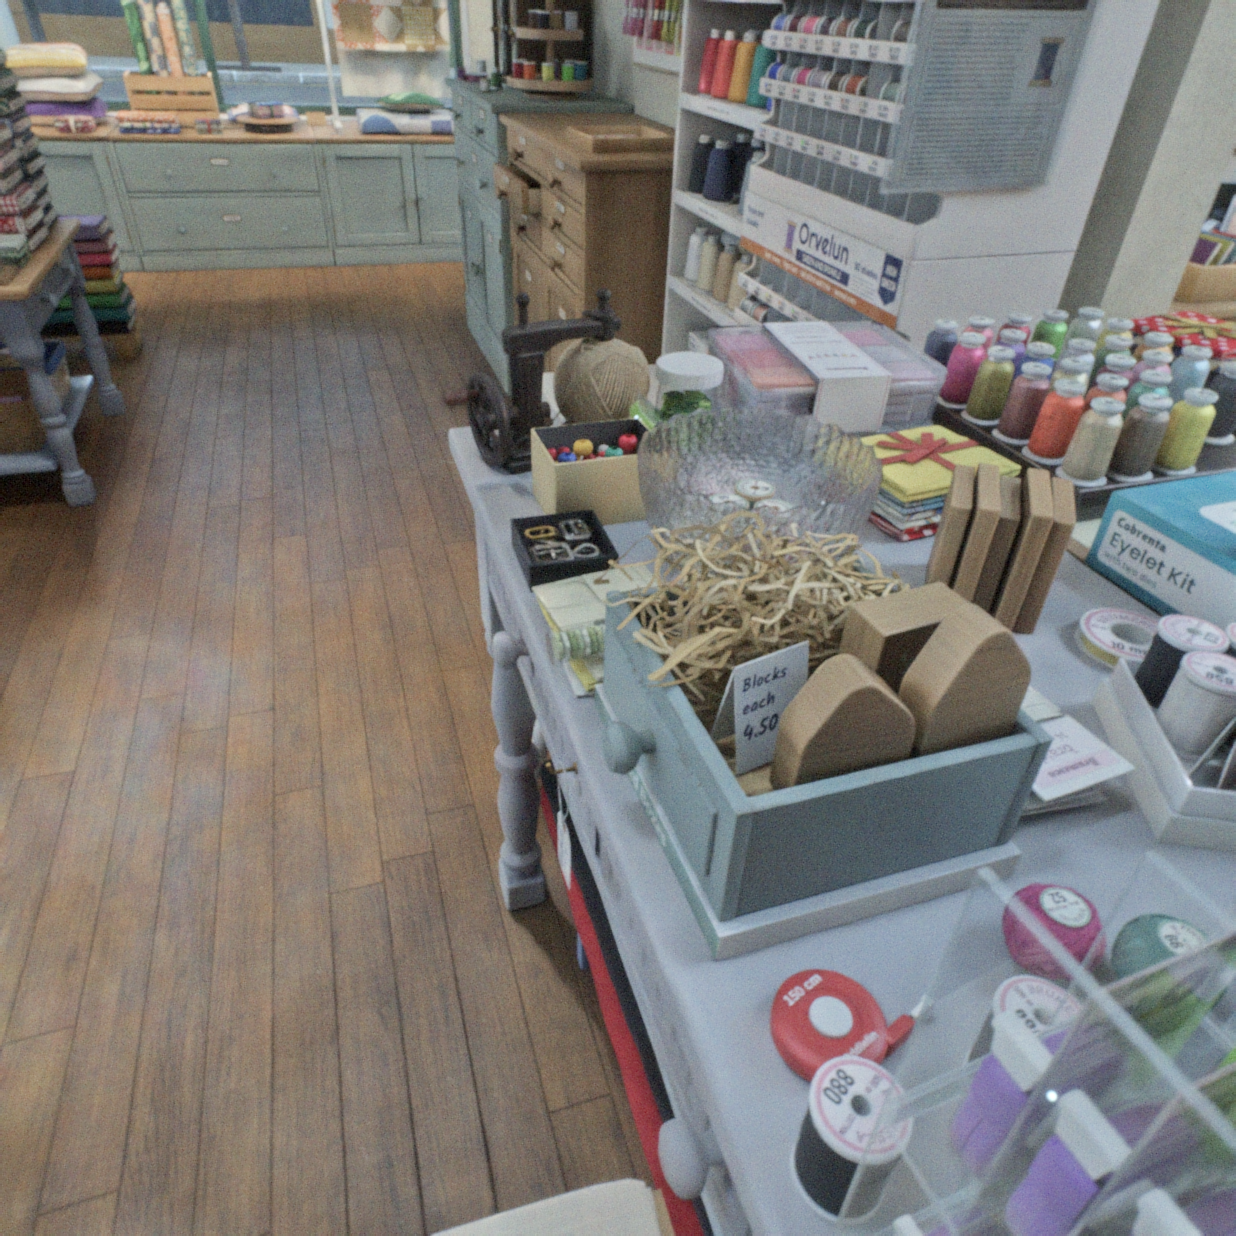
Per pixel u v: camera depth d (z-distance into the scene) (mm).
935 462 802
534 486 829
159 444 2669
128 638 1881
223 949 1284
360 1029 1191
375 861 1419
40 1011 1203
